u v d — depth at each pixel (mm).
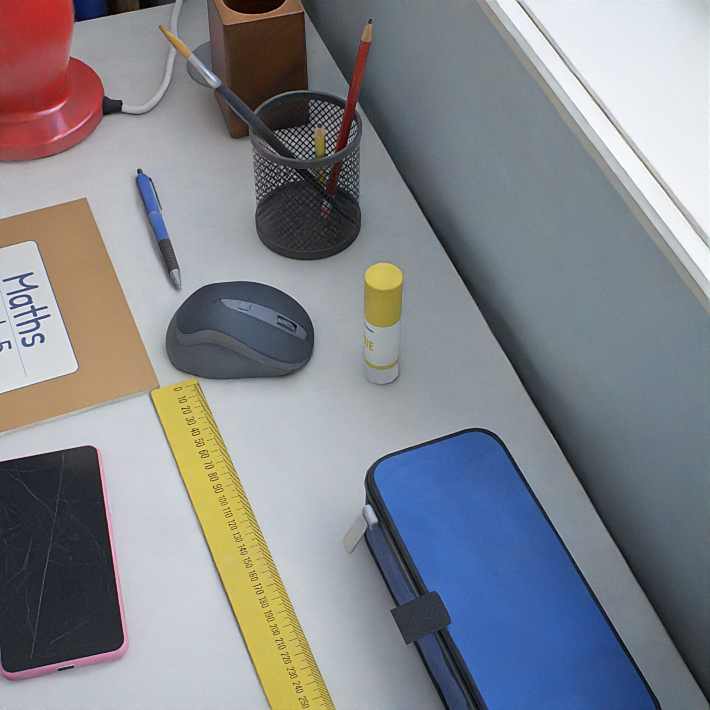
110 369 893
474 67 875
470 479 757
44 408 870
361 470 843
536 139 807
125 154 1052
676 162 677
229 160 1047
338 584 786
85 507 812
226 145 1060
